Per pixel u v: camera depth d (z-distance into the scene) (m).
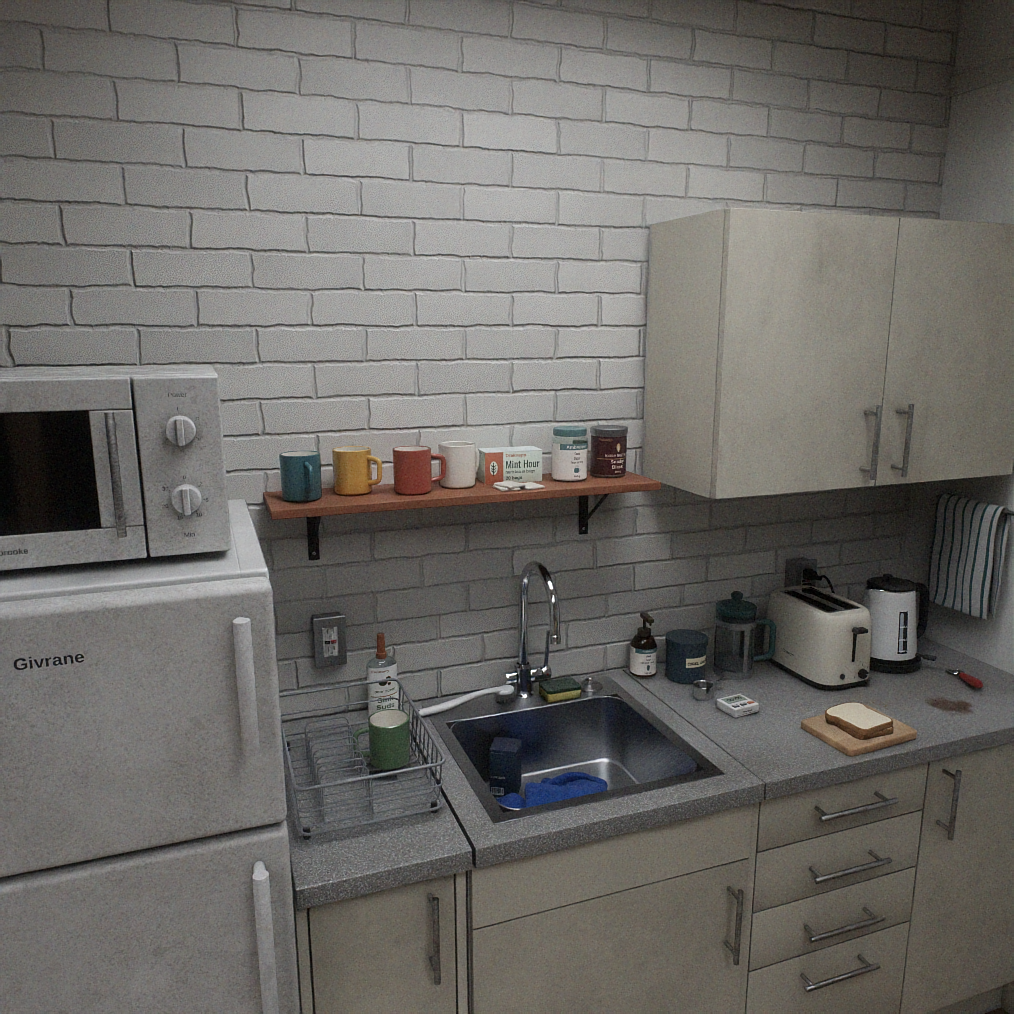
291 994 1.261
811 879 1.794
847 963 1.889
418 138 1.757
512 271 1.887
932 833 1.903
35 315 1.577
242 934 1.213
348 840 1.455
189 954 1.191
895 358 1.893
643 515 2.138
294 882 1.346
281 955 1.242
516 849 1.461
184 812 1.147
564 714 1.989
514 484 1.806
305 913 1.386
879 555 2.450
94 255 1.591
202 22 1.577
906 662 2.158
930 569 2.308
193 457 1.180
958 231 1.884
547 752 1.987
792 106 2.053
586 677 2.063
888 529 2.442
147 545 1.211
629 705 1.973
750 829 1.688
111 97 1.550
